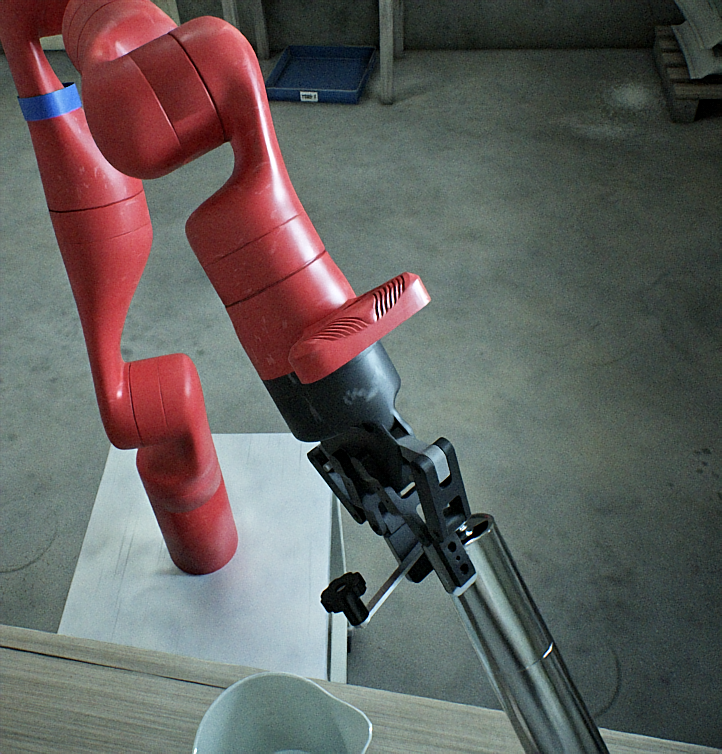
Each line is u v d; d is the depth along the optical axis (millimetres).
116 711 774
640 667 1472
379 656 1538
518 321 2166
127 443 811
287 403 459
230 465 1118
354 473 493
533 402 1955
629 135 2776
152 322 2322
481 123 2940
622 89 3012
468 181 2676
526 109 2979
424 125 2972
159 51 431
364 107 3120
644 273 2252
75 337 2310
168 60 428
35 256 2624
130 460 1144
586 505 1731
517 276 2300
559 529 1696
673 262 2273
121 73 427
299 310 440
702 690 1432
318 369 398
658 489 1741
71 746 755
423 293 432
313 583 973
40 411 2109
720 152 2644
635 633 1519
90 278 742
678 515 1690
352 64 3405
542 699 488
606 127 2830
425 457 429
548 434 1880
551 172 2663
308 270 445
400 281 429
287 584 976
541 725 489
